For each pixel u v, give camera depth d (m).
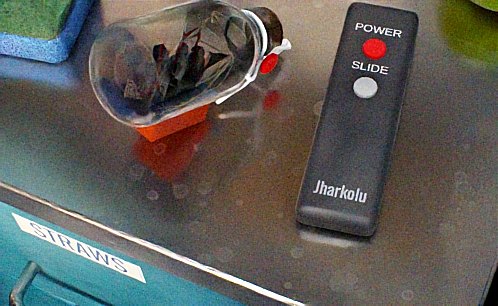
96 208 0.504
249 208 0.500
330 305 0.469
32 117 0.538
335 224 0.480
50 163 0.521
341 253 0.484
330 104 0.513
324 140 0.500
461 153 0.512
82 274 0.604
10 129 0.534
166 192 0.508
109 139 0.527
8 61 0.560
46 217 0.526
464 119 0.523
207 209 0.501
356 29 0.539
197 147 0.522
